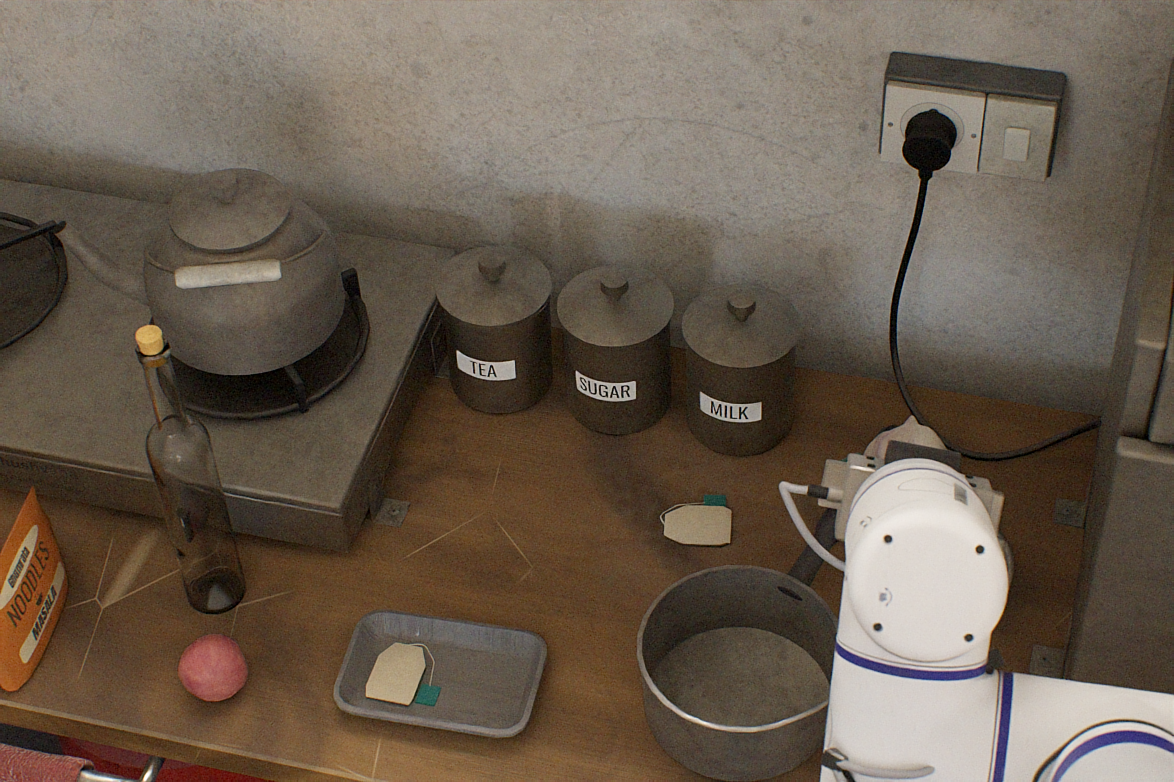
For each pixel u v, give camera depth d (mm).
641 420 2015
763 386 1935
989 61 1841
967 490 1436
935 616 1335
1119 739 1304
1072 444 1998
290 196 1923
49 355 2015
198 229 1868
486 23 1959
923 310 2071
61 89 2167
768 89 1927
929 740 1381
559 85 1989
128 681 1857
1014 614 1866
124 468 1916
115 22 2081
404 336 2013
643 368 1967
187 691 1847
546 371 2045
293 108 2100
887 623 1339
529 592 1905
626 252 2121
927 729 1380
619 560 1926
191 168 2200
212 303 1874
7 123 2225
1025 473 1976
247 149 2158
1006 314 2046
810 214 2021
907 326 2092
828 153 1962
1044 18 1795
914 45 1850
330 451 1917
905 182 1962
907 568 1332
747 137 1974
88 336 2031
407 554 1941
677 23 1901
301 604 1907
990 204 1954
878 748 1387
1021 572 1898
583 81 1978
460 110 2044
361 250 2097
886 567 1334
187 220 1877
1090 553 1647
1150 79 1811
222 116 2134
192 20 2052
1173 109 1642
